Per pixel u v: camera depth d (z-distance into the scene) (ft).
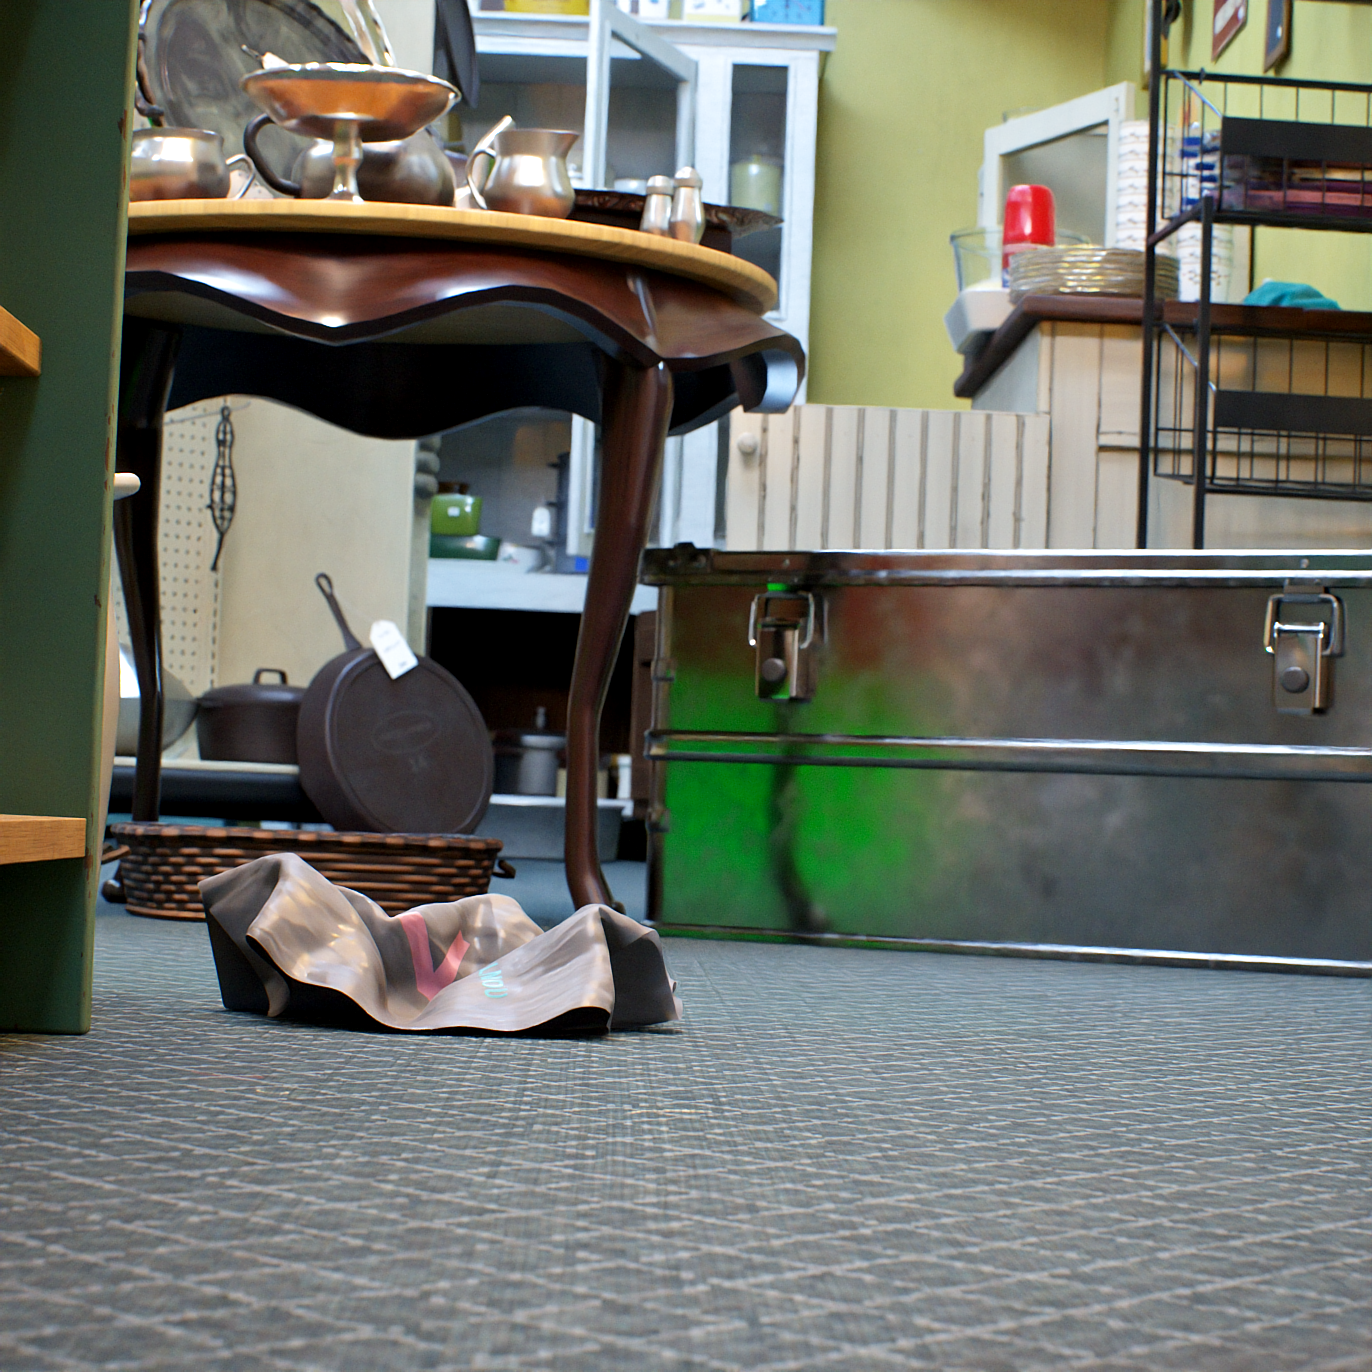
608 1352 2.361
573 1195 3.314
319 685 18.193
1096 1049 5.797
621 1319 2.518
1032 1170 3.726
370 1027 5.619
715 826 10.096
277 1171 3.409
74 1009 5.131
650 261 9.537
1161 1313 2.652
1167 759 9.379
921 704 9.784
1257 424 12.924
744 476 14.134
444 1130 3.915
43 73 5.179
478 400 11.545
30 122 5.176
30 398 5.161
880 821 9.830
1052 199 15.333
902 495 14.125
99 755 5.179
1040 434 14.128
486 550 23.990
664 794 10.189
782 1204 3.310
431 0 18.893
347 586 19.149
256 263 9.157
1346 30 16.594
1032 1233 3.148
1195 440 12.949
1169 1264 2.955
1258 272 18.769
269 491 19.717
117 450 11.082
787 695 9.915
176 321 11.110
